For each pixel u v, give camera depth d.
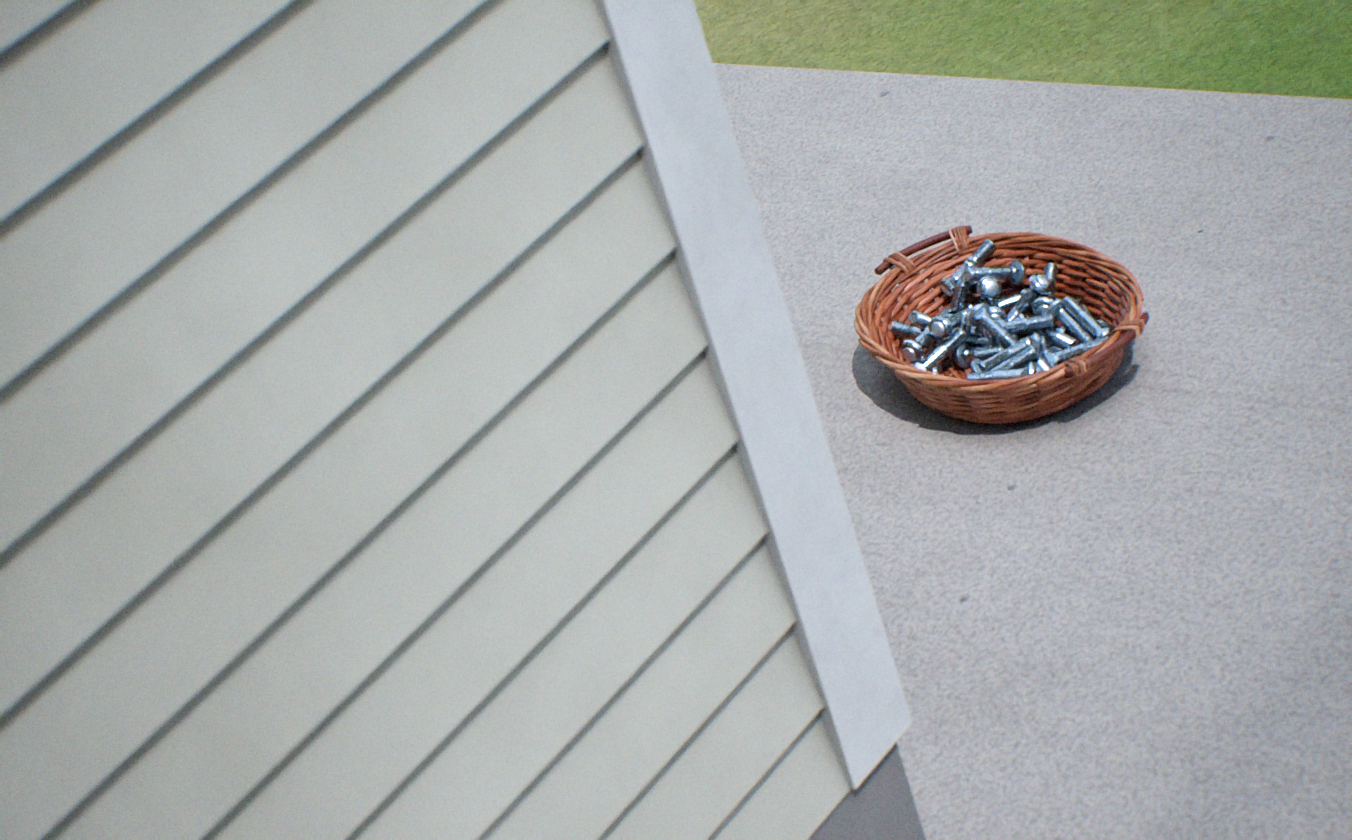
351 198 2.699
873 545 4.112
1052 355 4.247
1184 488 4.026
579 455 2.959
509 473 2.893
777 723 3.248
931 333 4.349
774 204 4.966
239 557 2.648
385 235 2.744
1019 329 4.307
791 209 4.937
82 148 2.463
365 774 2.788
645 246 3.002
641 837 3.102
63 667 2.519
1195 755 3.588
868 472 4.258
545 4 2.864
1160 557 3.918
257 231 2.624
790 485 3.205
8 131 2.412
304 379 2.680
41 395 2.469
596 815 3.038
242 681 2.668
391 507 2.772
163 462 2.572
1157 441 4.130
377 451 2.758
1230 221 4.541
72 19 2.454
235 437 2.627
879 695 3.367
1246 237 4.492
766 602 3.213
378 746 2.798
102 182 2.493
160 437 2.570
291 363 2.669
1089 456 4.144
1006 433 4.244
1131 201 4.666
